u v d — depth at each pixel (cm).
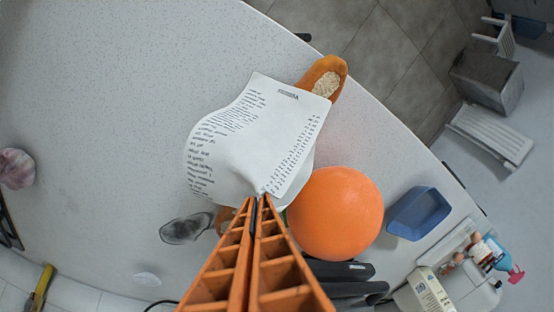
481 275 65.7
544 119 73.4
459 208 41.4
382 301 77.5
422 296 53.4
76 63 12.7
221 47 15.3
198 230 26.4
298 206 17.8
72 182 18.5
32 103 12.8
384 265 48.1
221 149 11.2
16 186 12.9
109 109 15.7
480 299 60.3
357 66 108.3
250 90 17.1
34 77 11.7
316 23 92.2
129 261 28.2
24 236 21.2
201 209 24.4
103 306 30.7
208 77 16.4
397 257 47.3
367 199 16.1
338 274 33.4
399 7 92.0
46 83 12.5
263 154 12.0
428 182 31.2
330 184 16.8
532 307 47.6
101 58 13.3
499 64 85.2
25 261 24.0
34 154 15.4
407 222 35.4
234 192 11.2
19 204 17.9
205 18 13.8
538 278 52.5
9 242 18.9
